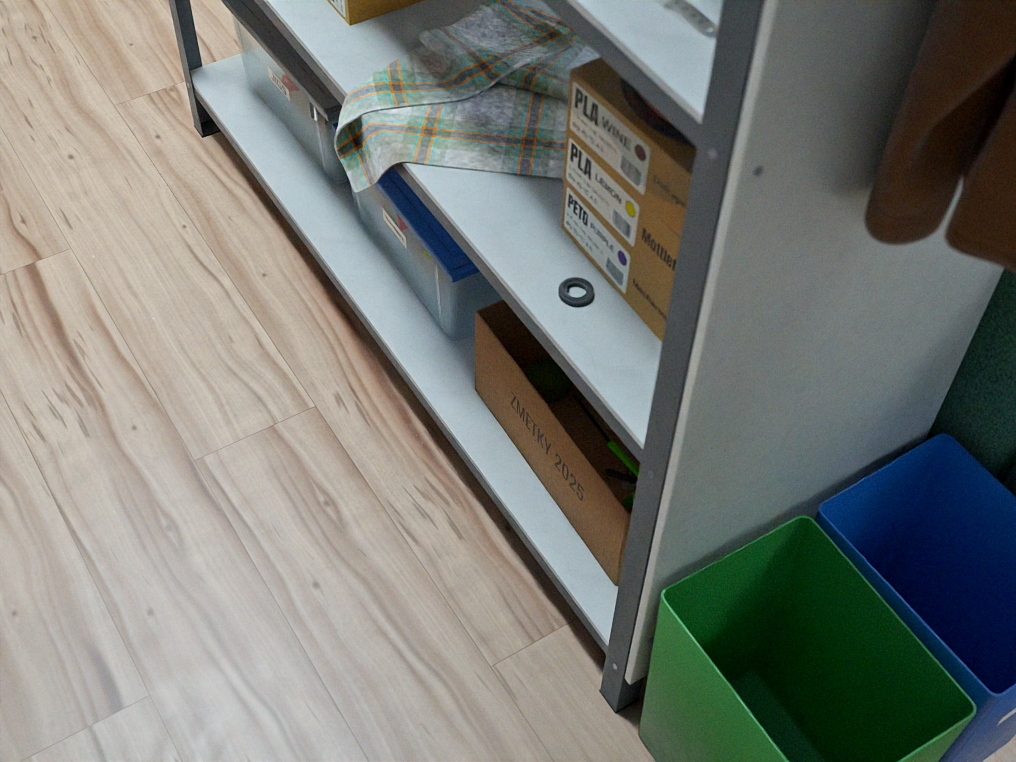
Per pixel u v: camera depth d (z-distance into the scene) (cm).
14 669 164.7
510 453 173.1
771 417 123.9
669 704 146.1
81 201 218.3
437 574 175.0
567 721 162.3
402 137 151.2
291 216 200.7
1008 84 93.5
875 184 97.5
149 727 160.4
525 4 168.4
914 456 149.1
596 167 129.4
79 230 214.0
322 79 162.2
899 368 132.9
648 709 153.2
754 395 118.5
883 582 137.0
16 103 233.7
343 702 163.1
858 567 140.0
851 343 122.3
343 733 160.5
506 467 171.7
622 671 154.8
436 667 166.4
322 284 207.8
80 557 175.2
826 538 140.2
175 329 201.1
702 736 141.0
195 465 185.2
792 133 92.2
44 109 232.9
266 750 158.9
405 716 162.1
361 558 176.3
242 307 204.3
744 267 101.5
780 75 86.6
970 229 89.7
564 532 165.6
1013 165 85.6
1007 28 78.7
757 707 163.8
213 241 213.2
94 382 194.1
